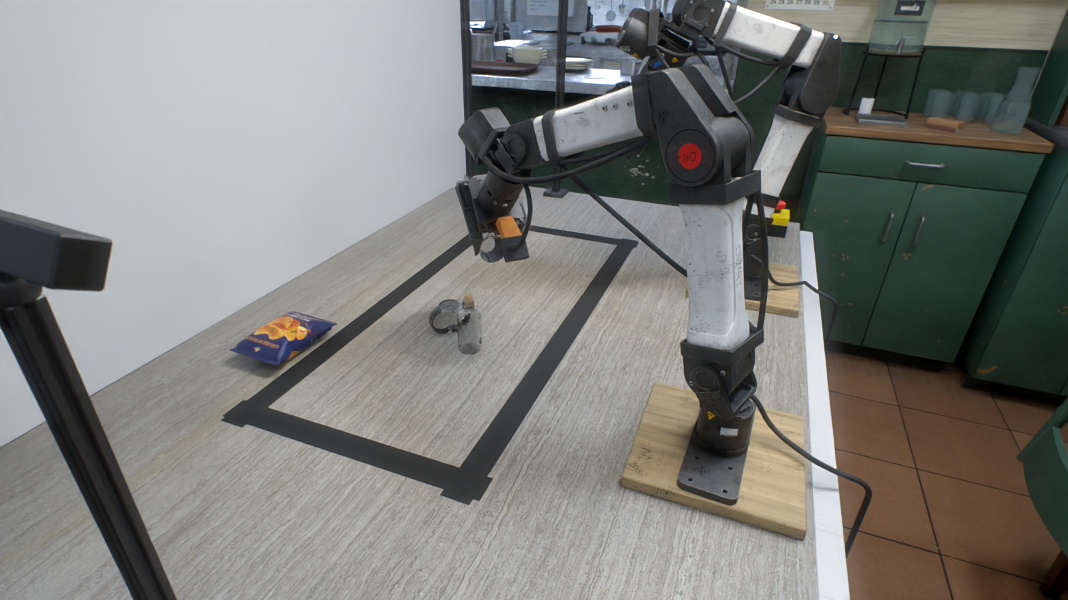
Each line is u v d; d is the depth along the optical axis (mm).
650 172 2677
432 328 1001
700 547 630
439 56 1551
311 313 1069
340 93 1219
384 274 1219
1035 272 1847
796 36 947
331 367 918
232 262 1039
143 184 860
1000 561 1488
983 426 1956
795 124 1015
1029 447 1297
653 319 1068
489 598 574
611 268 1262
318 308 1086
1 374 734
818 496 701
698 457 714
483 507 674
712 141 569
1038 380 1982
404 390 868
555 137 719
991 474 1759
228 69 957
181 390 860
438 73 1562
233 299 1057
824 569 612
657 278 1222
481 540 634
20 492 684
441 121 1624
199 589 577
